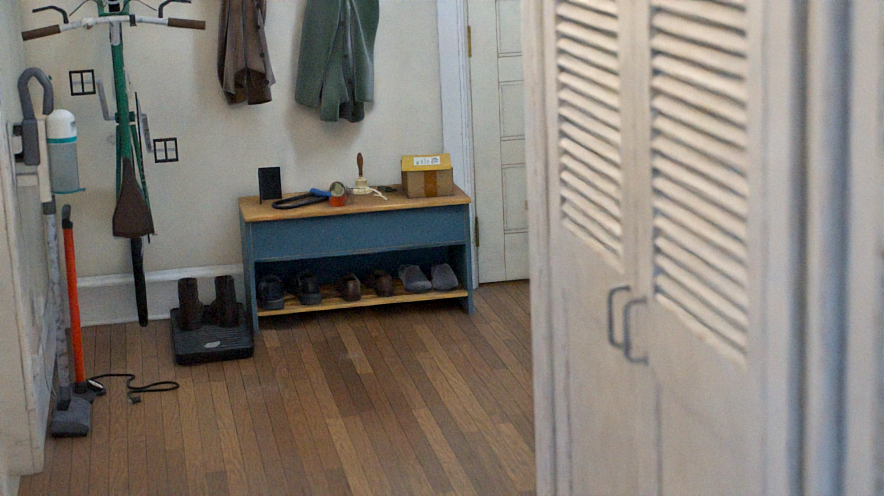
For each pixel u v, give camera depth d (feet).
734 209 7.766
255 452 16.212
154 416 17.404
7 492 12.557
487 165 21.560
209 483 15.462
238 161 20.886
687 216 8.524
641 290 9.342
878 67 6.109
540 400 11.819
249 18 19.984
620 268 9.782
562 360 11.332
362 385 18.101
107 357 19.566
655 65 8.748
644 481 9.626
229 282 20.044
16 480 15.738
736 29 7.690
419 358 18.969
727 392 8.072
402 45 20.957
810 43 6.702
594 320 10.437
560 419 11.544
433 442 16.260
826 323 6.641
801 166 6.887
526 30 11.232
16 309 15.523
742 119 7.572
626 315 9.265
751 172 7.483
